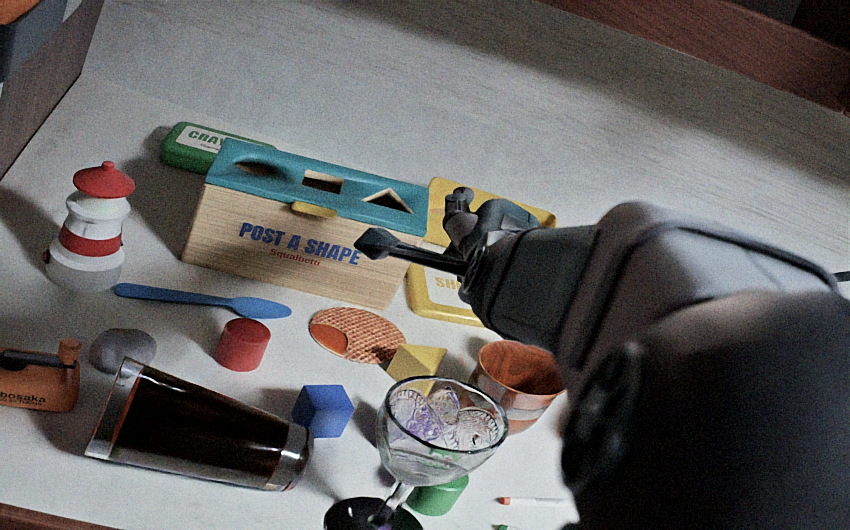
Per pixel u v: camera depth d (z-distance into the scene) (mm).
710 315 225
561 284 369
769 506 192
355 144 1268
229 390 844
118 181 850
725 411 201
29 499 673
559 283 380
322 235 960
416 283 1058
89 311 876
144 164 1126
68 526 636
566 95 1214
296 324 953
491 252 576
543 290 415
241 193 935
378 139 1263
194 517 710
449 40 1210
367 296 1001
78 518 673
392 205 1038
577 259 359
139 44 1264
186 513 711
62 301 876
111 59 1274
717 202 1234
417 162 1266
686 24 985
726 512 195
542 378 907
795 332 209
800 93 997
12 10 508
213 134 1171
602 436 225
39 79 1037
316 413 801
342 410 809
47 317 851
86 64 1279
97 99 1230
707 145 1211
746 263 300
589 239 353
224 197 937
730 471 196
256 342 850
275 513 738
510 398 844
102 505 691
